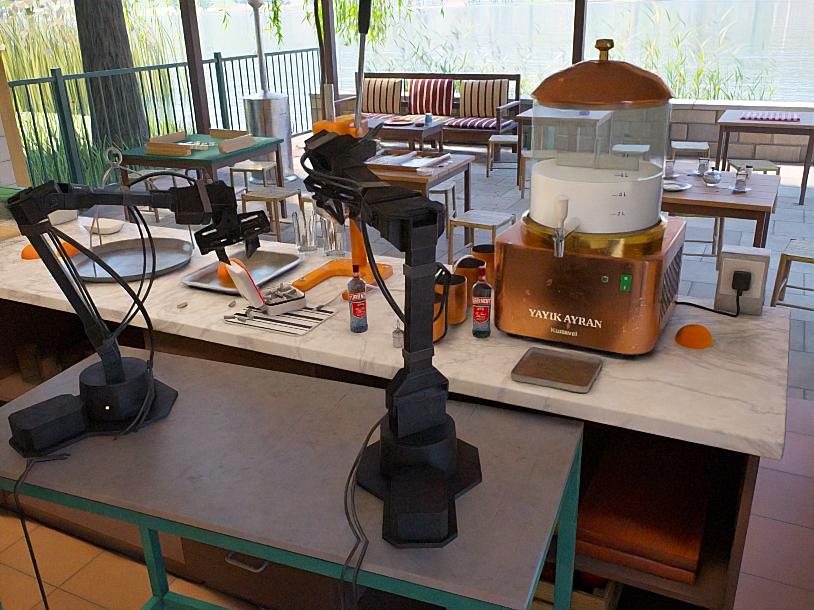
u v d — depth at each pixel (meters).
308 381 1.530
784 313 1.663
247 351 1.687
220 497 1.174
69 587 2.208
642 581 1.477
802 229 5.359
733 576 1.364
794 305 3.809
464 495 1.161
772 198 3.697
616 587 1.840
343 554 1.044
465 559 1.028
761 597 2.097
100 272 2.044
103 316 1.822
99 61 8.074
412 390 1.149
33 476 1.241
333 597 1.876
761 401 1.306
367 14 1.713
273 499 1.165
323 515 1.125
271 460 1.266
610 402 1.317
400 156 4.953
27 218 1.223
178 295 1.873
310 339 1.602
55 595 2.179
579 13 7.237
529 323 1.526
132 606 2.130
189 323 1.703
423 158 4.866
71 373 1.594
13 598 2.172
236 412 1.420
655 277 1.393
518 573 1.000
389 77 8.745
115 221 2.466
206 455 1.286
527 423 1.355
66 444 1.323
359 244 1.948
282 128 7.082
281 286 1.807
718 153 6.116
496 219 4.505
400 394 1.142
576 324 1.476
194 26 6.563
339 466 1.244
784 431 1.216
